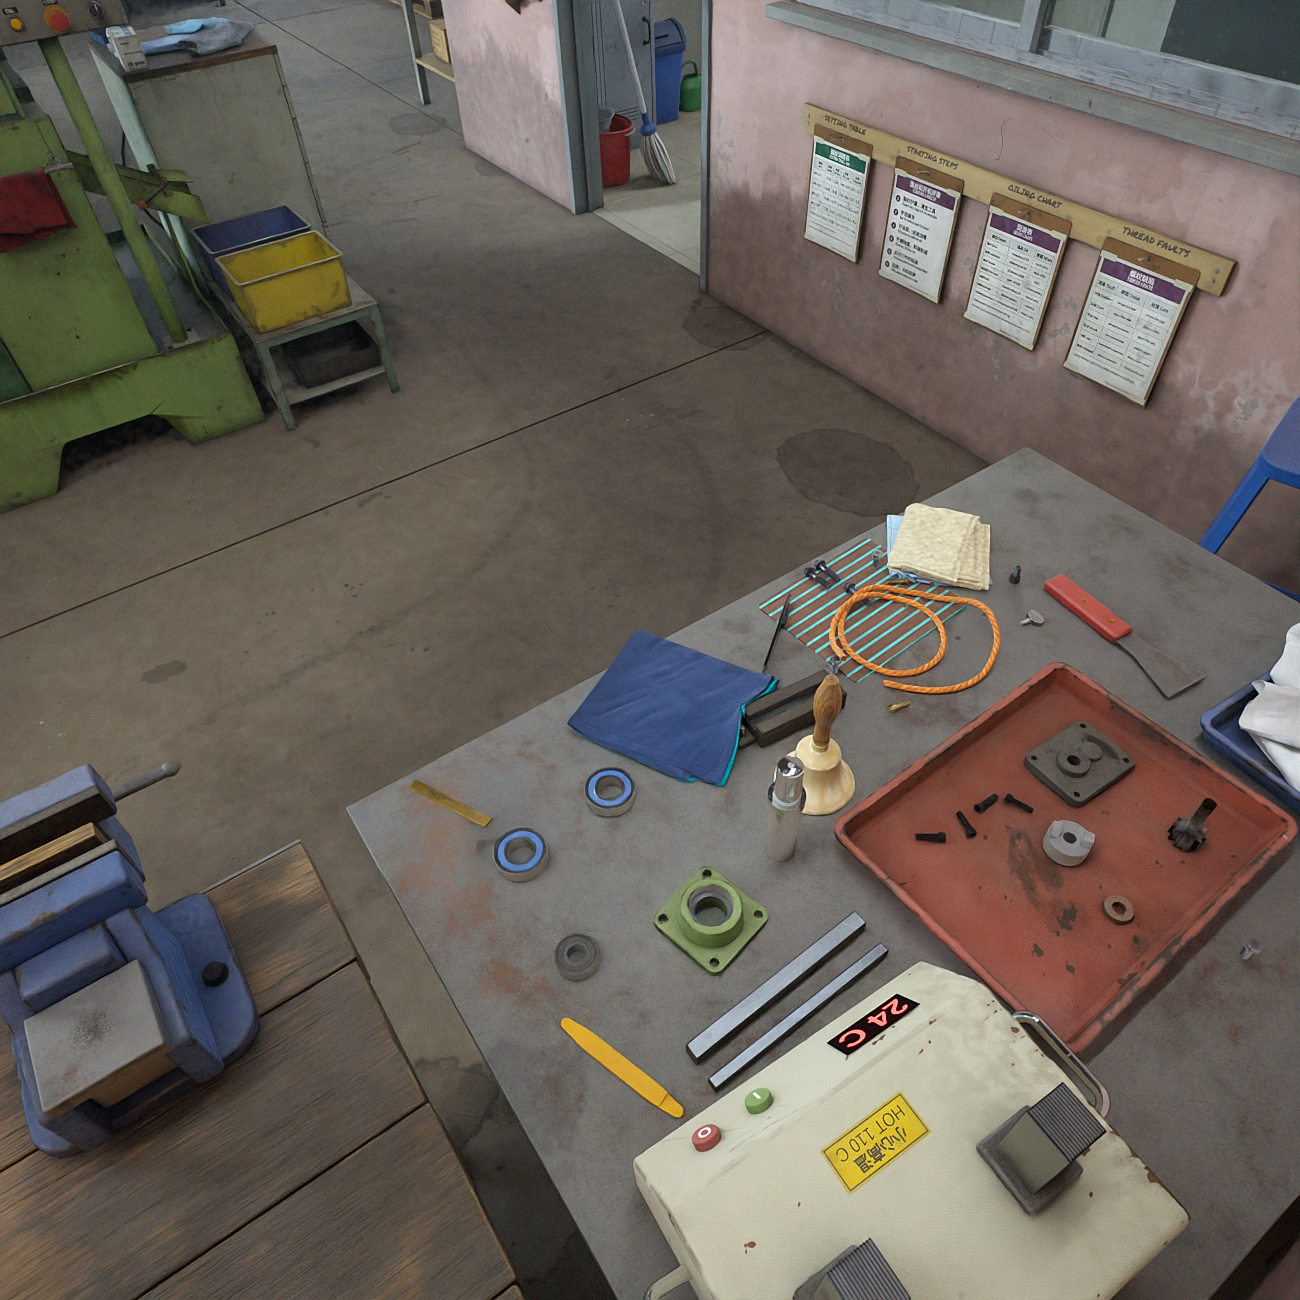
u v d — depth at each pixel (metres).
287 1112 0.699
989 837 0.891
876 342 2.781
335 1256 0.634
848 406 2.843
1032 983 0.793
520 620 2.255
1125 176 1.955
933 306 2.539
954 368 2.574
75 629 2.288
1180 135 1.778
